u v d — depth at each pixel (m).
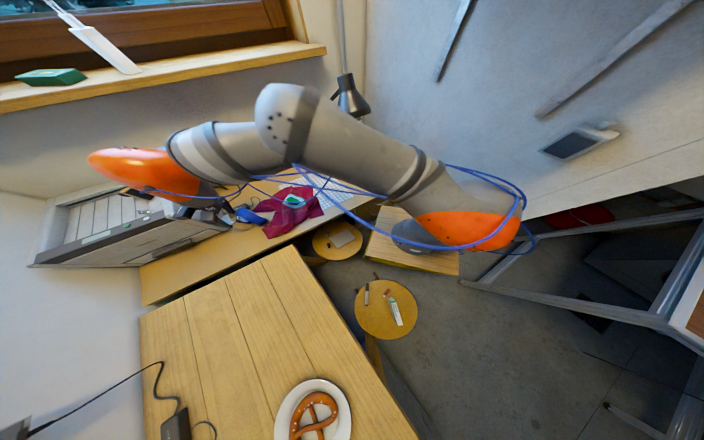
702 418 0.667
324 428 0.356
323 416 0.365
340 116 0.167
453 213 0.251
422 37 0.424
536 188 0.448
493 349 0.954
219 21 0.412
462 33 0.362
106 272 0.498
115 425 0.341
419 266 0.610
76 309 0.404
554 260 1.231
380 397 0.383
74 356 0.358
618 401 0.833
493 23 0.319
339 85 0.427
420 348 0.963
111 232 0.411
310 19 0.448
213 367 0.418
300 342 0.443
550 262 1.224
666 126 0.254
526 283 1.147
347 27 0.502
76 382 0.339
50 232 0.422
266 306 0.492
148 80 0.369
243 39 0.468
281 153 0.188
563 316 1.036
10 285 0.354
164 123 0.484
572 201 0.406
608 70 0.261
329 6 0.444
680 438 0.646
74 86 0.333
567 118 0.326
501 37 0.323
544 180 0.422
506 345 0.963
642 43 0.229
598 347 0.950
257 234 0.627
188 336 0.455
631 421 0.739
